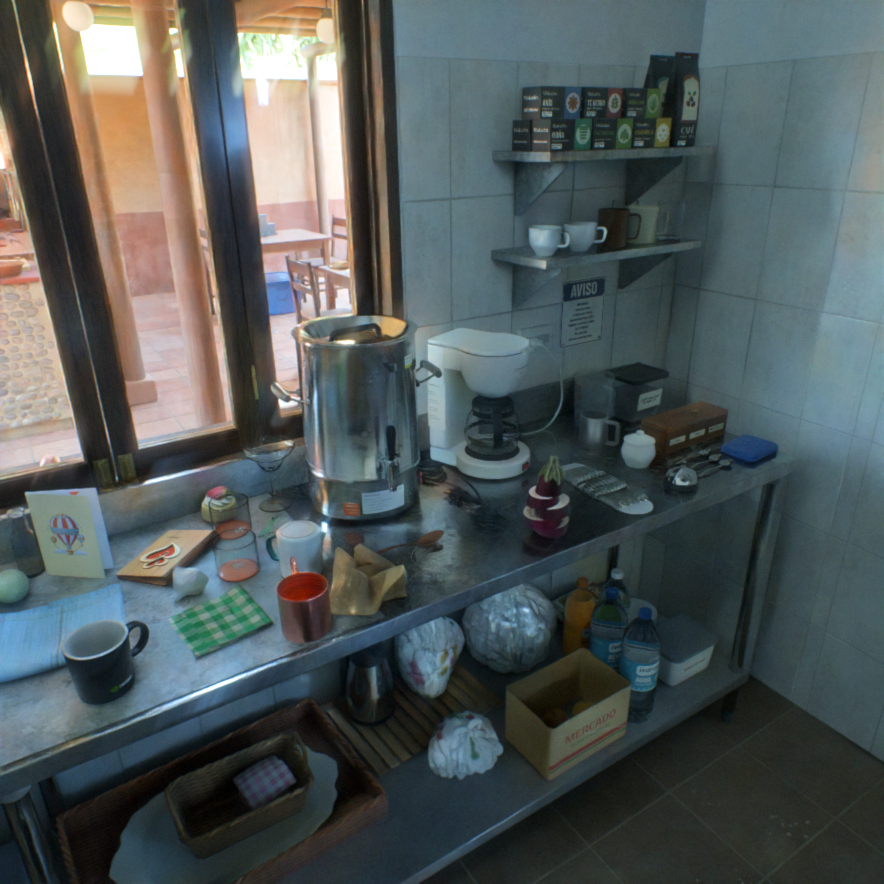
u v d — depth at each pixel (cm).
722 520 236.6
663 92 188.3
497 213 186.0
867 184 175.7
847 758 209.2
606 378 223.4
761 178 198.3
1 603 132.6
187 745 188.4
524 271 190.8
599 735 185.6
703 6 200.9
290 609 118.0
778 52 186.8
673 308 233.6
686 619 219.6
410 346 150.2
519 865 180.4
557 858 182.0
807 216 189.9
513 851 183.9
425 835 166.1
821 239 188.2
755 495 223.5
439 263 181.6
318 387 147.3
